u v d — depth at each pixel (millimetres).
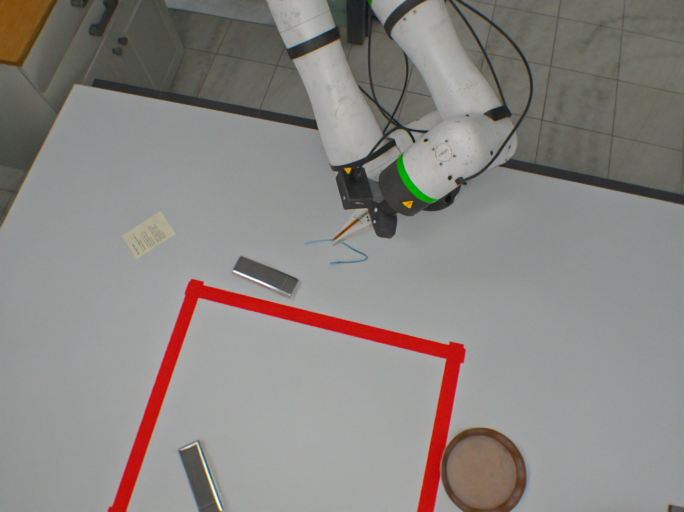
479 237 1263
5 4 1552
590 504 1052
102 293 1247
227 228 1295
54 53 1611
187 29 2503
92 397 1162
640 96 2283
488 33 2432
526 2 2490
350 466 1095
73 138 1405
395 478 1083
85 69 1775
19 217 1327
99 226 1309
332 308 1215
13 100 1688
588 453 1086
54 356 1198
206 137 1389
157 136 1396
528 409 1121
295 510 1069
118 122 1417
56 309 1237
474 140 806
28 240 1303
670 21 2426
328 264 1253
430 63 937
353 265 1250
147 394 1161
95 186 1350
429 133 855
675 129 2219
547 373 1146
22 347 1208
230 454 1111
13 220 1324
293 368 1170
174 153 1376
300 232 1284
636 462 1076
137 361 1187
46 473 1109
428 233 1271
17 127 1870
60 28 1613
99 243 1293
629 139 2211
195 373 1174
